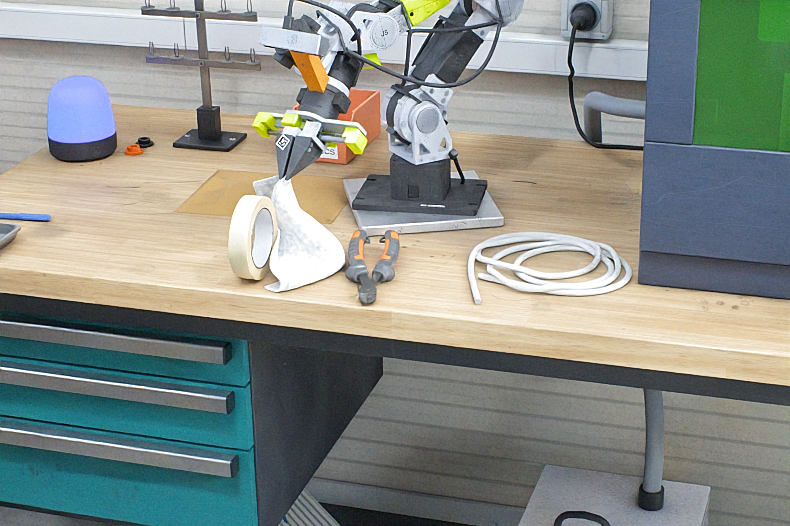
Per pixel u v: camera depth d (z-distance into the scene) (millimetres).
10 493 2390
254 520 2280
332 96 2163
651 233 2026
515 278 2100
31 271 2155
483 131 2748
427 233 2251
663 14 1915
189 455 2239
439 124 2267
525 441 2956
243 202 2070
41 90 2979
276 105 2847
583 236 2231
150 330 2202
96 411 2283
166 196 2407
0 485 2390
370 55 2213
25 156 3046
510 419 2948
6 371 2276
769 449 2815
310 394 2451
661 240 2026
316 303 2041
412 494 3064
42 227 2298
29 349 2277
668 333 1938
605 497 2420
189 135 2645
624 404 2866
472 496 3037
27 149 3038
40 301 2225
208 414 2226
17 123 3022
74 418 2300
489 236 2237
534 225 2273
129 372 2243
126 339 2192
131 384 2223
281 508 2376
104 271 2145
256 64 2541
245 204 2066
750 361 1894
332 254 2123
